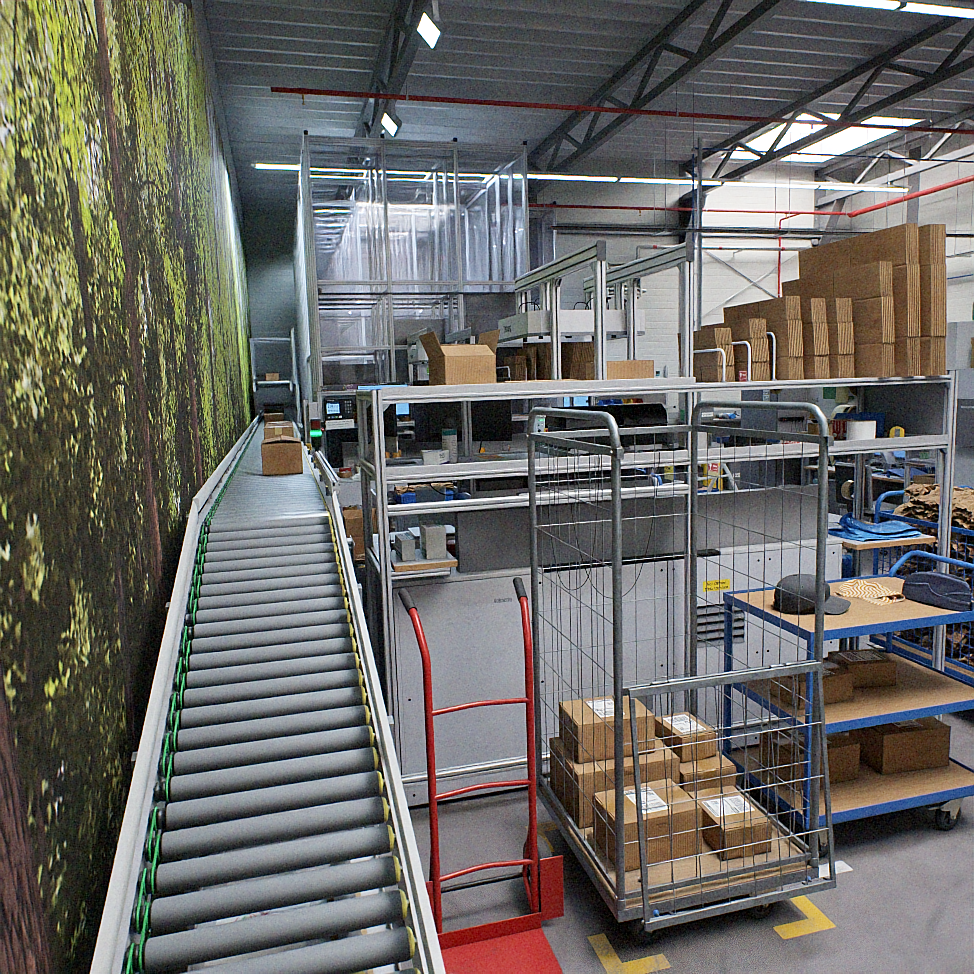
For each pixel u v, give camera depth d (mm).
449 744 3335
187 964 1242
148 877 1362
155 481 2468
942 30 7155
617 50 7590
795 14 6989
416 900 1241
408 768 3299
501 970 2402
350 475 6926
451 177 11692
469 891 2788
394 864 1400
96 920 1460
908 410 3909
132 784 1444
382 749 1608
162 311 2884
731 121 9934
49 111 1515
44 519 1311
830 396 9357
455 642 3286
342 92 6324
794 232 8624
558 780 2988
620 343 11832
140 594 2098
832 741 3085
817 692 2430
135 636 1995
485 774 3253
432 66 7989
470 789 2485
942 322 3531
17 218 1276
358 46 7486
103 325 1867
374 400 2945
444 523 5207
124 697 1821
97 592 1635
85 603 1534
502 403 3839
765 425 10171
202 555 2503
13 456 1180
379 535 3014
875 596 3117
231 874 1387
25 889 1109
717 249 11886
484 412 3856
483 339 3436
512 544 3359
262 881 1356
